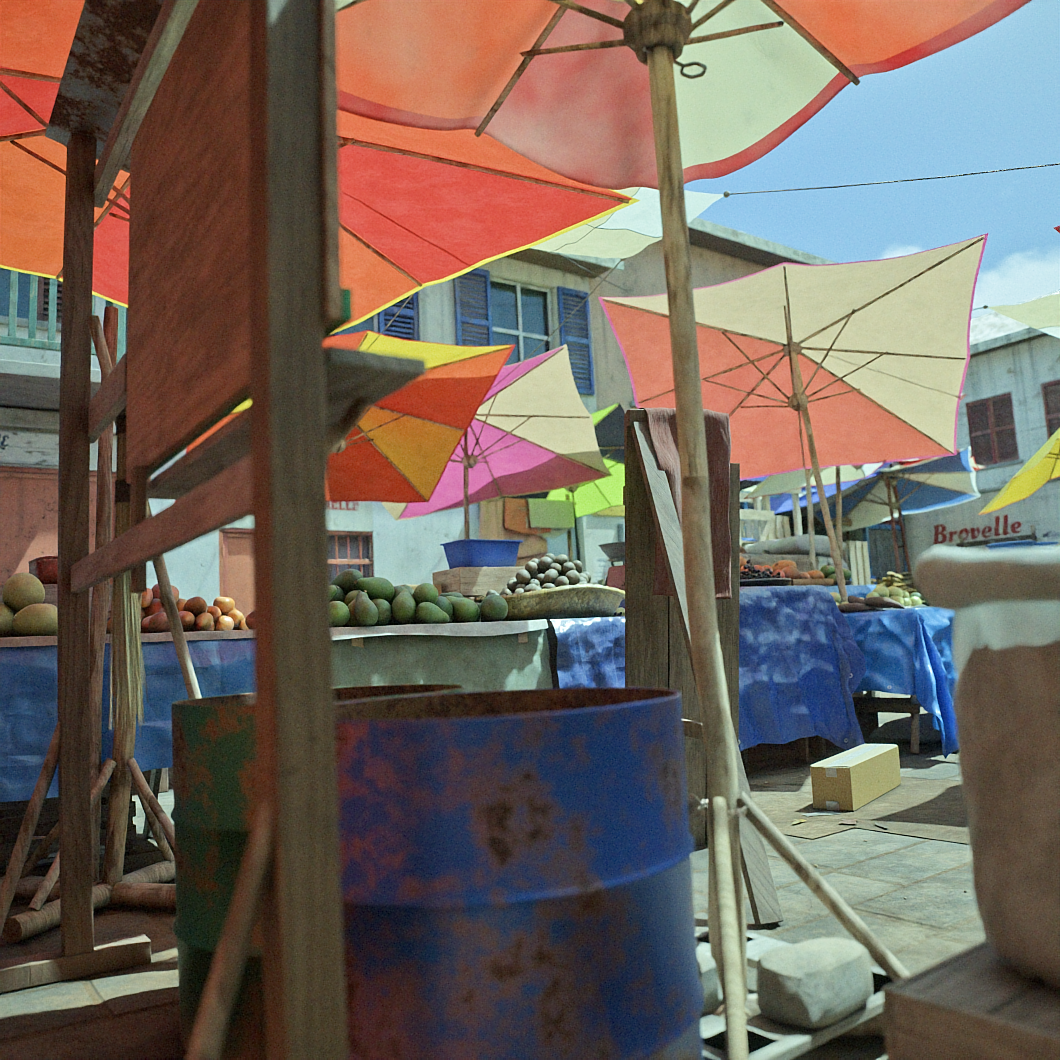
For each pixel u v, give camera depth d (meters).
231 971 0.815
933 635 4.525
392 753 1.023
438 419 6.720
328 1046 0.840
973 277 4.703
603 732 1.054
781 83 2.089
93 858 2.516
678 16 1.660
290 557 0.882
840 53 2.032
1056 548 0.912
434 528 9.165
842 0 1.851
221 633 2.905
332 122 0.956
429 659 3.344
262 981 1.444
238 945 0.822
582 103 2.188
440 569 9.145
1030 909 0.937
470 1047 0.972
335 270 0.937
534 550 9.013
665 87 1.674
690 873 1.183
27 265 3.438
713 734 1.541
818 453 6.256
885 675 4.593
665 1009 1.067
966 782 1.048
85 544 2.055
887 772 3.628
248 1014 1.443
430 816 1.005
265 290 0.907
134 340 1.711
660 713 1.131
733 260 12.350
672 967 1.088
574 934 1.005
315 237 0.939
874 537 12.663
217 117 1.293
